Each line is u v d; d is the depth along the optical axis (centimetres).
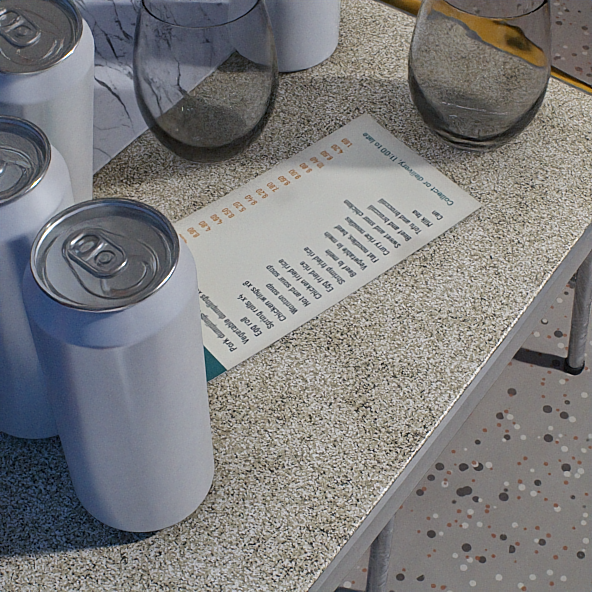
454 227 65.7
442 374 59.2
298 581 51.9
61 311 42.0
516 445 144.3
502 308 62.0
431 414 57.7
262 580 51.9
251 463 55.9
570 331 145.5
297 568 52.3
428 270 63.6
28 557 52.5
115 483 49.3
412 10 121.3
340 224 65.7
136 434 46.5
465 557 134.5
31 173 46.4
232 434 56.9
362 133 70.1
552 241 65.0
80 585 51.7
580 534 136.2
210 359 59.5
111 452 47.4
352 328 61.1
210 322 61.1
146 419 46.0
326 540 53.2
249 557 52.7
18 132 48.1
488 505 138.9
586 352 153.5
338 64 74.7
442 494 139.9
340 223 65.7
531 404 148.3
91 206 44.8
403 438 56.8
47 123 53.2
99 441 46.9
